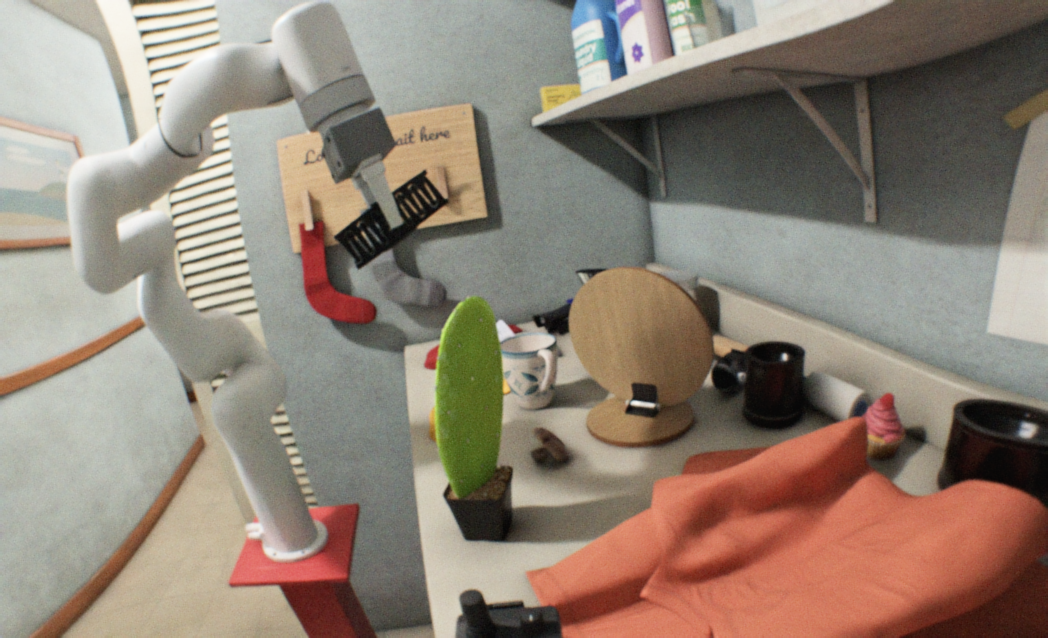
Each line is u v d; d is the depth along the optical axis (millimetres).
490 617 258
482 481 530
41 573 1436
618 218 1276
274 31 438
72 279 1780
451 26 1079
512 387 810
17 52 1762
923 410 517
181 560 1763
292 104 1045
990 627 300
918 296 536
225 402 682
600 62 930
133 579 1660
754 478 436
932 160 476
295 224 1099
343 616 811
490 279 1244
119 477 1847
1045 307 404
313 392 1213
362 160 458
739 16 740
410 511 1343
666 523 423
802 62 448
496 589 451
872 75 516
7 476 1386
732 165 904
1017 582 321
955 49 411
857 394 580
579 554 436
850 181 618
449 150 1137
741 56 432
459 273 1224
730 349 847
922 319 534
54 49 1922
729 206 948
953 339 492
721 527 432
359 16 1026
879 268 598
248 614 1480
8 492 1383
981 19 330
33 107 1749
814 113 536
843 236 660
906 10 276
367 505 1312
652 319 678
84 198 494
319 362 1200
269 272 1125
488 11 1087
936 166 473
